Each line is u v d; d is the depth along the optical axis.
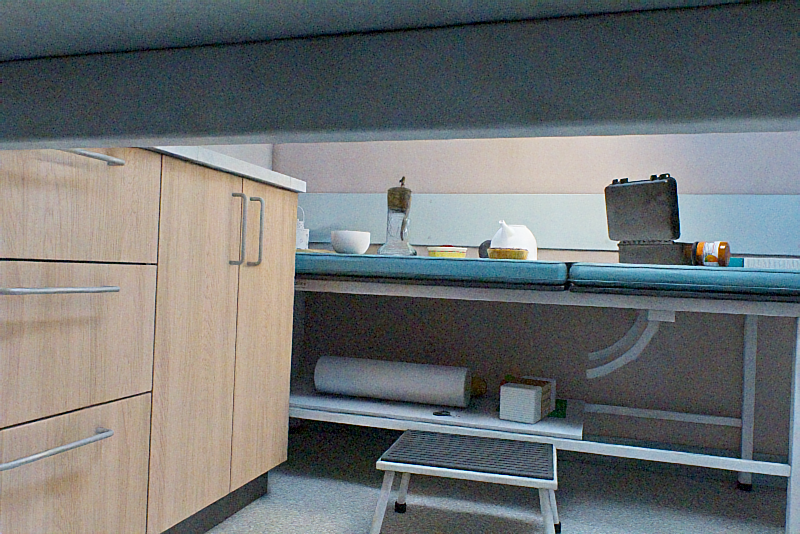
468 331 2.421
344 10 0.186
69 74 0.236
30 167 0.968
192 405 1.383
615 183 1.965
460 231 2.424
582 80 0.181
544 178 2.344
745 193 2.144
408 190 2.242
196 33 0.209
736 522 1.763
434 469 1.415
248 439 1.615
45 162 0.993
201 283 1.397
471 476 1.395
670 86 0.174
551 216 2.323
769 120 0.167
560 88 0.182
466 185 2.432
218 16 0.194
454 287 1.783
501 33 0.188
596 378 2.279
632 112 0.177
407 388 1.995
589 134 0.191
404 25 0.195
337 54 0.204
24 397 0.973
